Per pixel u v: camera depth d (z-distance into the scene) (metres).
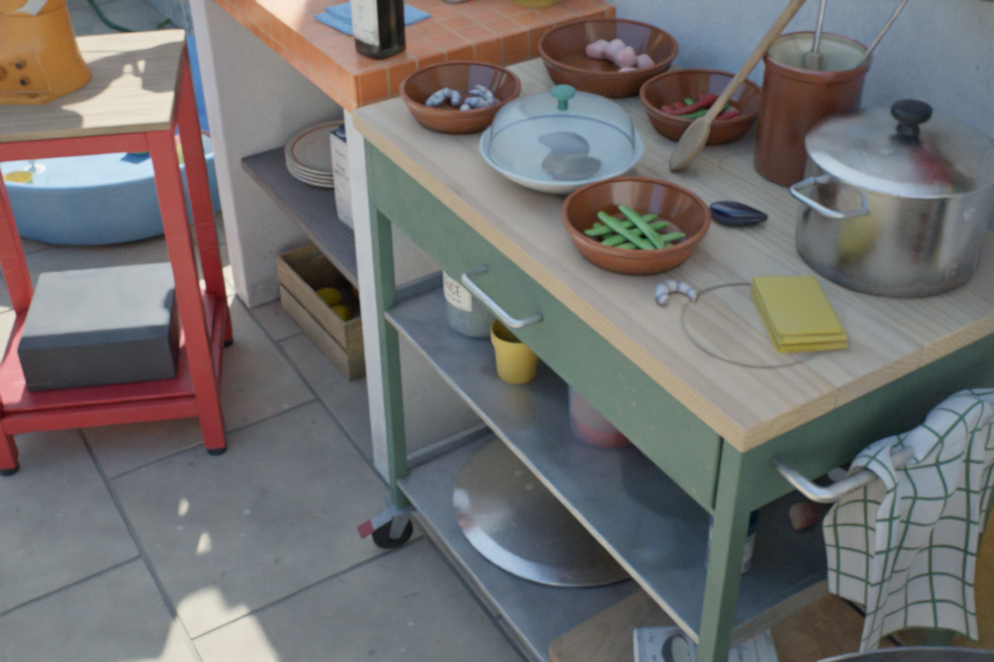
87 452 2.371
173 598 2.055
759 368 1.177
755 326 1.235
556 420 1.621
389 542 2.115
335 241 2.270
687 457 1.214
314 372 2.562
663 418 1.231
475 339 1.777
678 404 1.199
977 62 1.382
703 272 1.319
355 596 2.046
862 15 1.508
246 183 2.600
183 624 2.010
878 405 1.233
